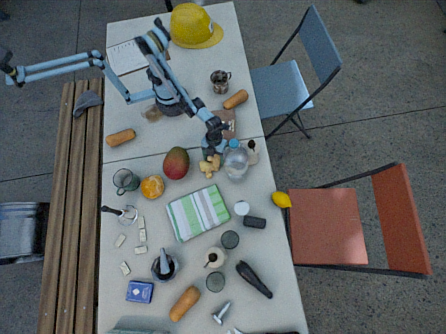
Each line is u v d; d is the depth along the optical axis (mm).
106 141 1061
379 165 1748
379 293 1480
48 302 1181
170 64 1248
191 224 949
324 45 1163
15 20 2551
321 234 1178
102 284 914
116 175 985
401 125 1840
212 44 1268
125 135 1076
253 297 863
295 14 2297
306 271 1550
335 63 1110
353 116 1894
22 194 1874
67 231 1292
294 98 1447
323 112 1925
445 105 1870
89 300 1170
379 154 1776
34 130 2065
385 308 1452
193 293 831
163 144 1095
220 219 940
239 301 862
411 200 857
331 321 1450
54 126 2064
